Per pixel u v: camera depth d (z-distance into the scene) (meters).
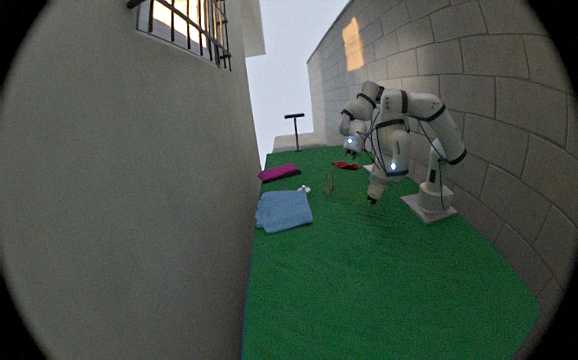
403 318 0.278
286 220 0.664
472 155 0.665
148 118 0.387
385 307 0.319
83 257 0.156
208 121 0.816
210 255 0.678
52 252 0.091
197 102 0.695
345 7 1.611
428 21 0.628
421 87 0.983
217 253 0.749
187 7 0.390
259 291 0.417
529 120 0.235
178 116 0.546
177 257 0.458
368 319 0.303
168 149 0.488
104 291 0.176
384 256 0.463
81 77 0.146
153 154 0.413
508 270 0.219
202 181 0.714
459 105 0.684
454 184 0.842
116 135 0.275
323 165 1.194
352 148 0.689
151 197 0.392
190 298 0.458
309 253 0.528
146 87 0.363
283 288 0.421
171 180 0.495
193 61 0.629
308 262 0.495
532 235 0.236
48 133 0.098
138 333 0.207
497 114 0.428
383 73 1.434
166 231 0.434
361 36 1.587
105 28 0.154
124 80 0.274
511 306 0.123
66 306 0.076
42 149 0.089
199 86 0.709
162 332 0.279
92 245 0.185
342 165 1.144
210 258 0.672
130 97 0.307
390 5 0.889
